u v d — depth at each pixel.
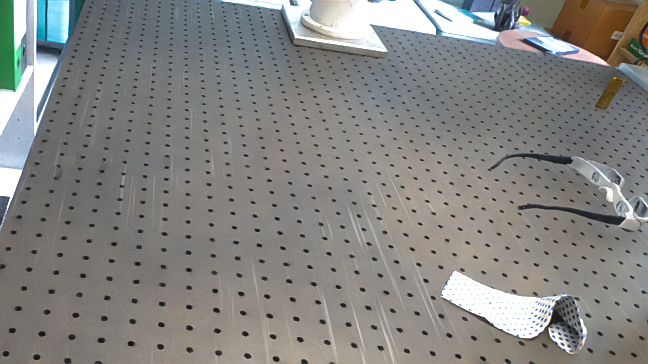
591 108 1.060
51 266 0.572
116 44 0.983
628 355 0.580
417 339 0.560
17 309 0.532
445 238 0.689
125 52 0.964
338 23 1.094
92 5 1.106
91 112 0.803
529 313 0.605
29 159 0.702
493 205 0.758
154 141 0.767
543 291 0.639
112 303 0.546
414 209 0.726
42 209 0.635
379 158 0.809
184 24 1.091
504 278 0.647
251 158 0.766
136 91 0.865
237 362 0.513
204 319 0.546
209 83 0.916
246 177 0.731
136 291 0.561
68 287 0.554
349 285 0.606
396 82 1.017
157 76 0.911
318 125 0.858
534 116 0.992
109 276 0.572
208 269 0.597
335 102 0.923
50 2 2.582
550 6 3.179
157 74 0.916
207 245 0.625
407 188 0.761
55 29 2.659
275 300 0.576
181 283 0.577
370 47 1.083
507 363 0.551
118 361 0.498
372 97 0.956
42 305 0.534
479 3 2.696
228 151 0.771
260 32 1.109
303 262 0.624
